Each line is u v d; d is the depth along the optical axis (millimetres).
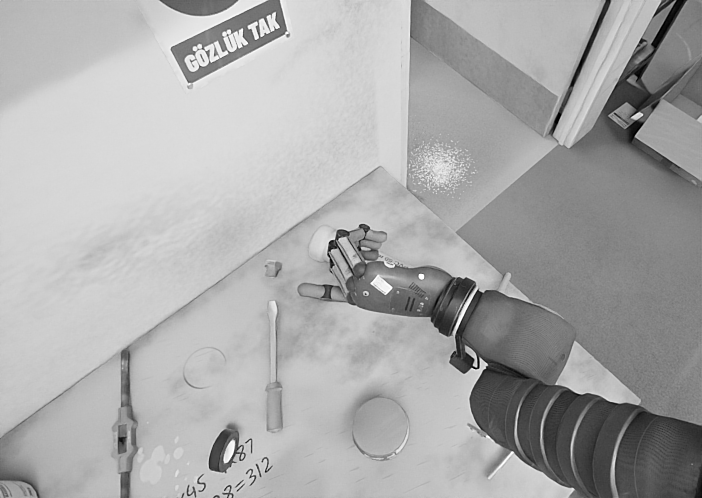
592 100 1744
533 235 1780
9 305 511
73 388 670
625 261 1750
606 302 1667
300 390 688
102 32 396
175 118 503
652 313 1657
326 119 688
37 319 551
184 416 662
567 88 1779
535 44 1722
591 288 1689
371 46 652
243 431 657
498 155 1953
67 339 609
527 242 1763
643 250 1778
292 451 649
